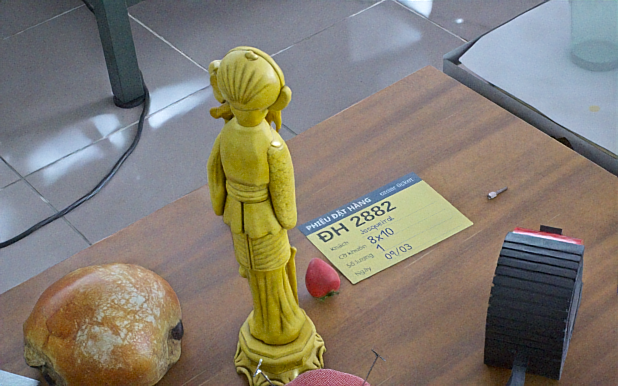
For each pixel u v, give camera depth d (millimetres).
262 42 2374
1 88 2307
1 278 1913
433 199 896
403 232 871
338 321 810
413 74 1018
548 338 732
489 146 940
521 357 751
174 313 786
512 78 1005
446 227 873
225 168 667
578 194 892
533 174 912
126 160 2120
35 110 2247
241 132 647
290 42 2368
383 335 798
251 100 622
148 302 764
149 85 2286
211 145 2138
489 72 1014
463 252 853
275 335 751
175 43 2389
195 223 892
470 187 905
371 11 2435
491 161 926
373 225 878
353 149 947
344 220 885
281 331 751
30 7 2522
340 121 975
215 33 2407
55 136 2184
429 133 956
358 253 857
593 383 758
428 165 927
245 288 838
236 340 802
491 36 1054
